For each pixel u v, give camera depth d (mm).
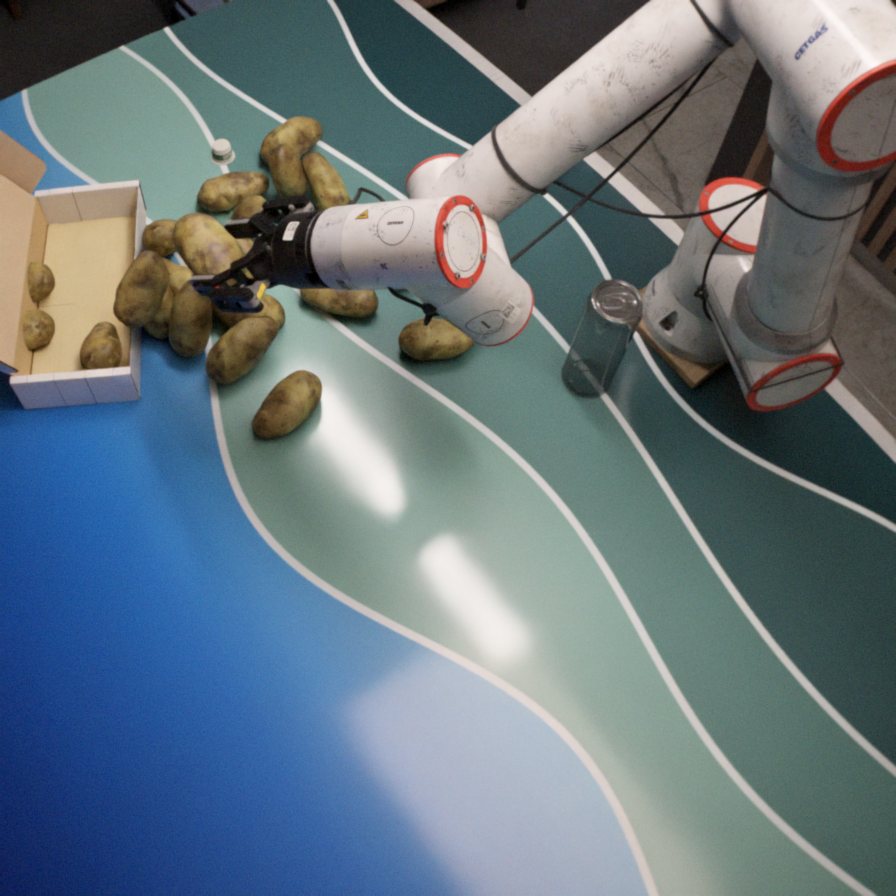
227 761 893
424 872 830
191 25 1544
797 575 997
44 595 990
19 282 1145
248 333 1107
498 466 1082
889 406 2123
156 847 841
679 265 1081
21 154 1179
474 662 952
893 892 787
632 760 888
